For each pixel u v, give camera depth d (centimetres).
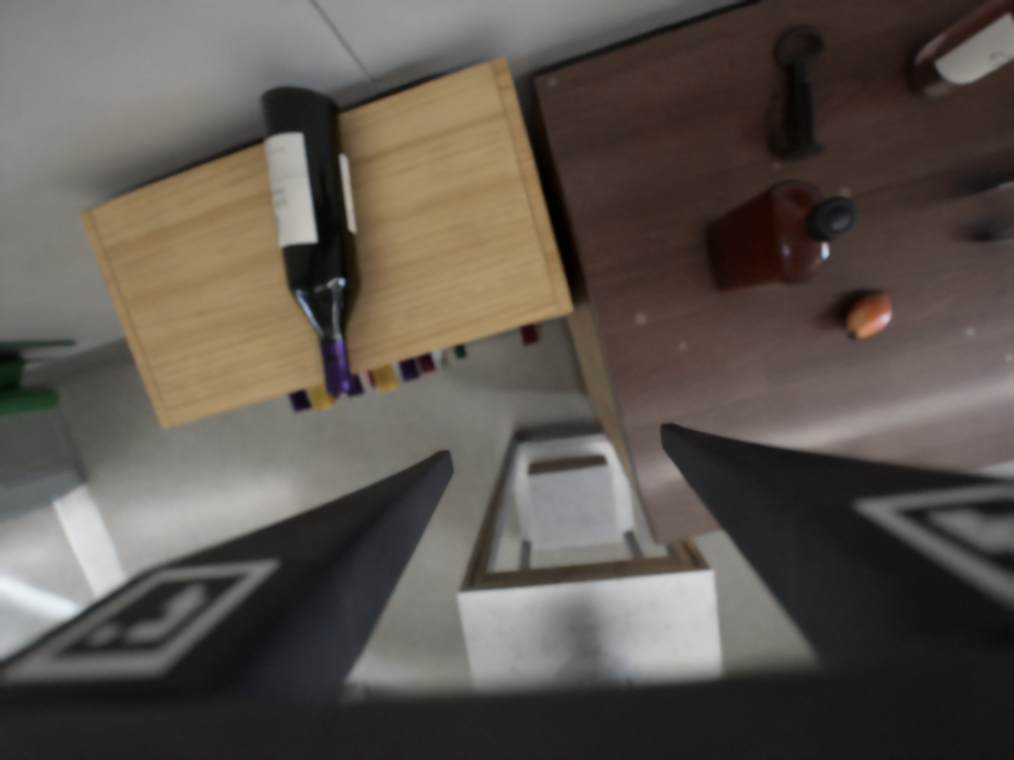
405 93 46.4
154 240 50.8
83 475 169.4
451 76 45.8
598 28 50.7
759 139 50.3
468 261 48.7
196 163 54.4
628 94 50.5
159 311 52.1
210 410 53.6
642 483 57.6
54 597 179.5
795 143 48.3
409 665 172.2
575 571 66.1
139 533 171.7
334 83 47.2
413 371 69.3
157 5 32.4
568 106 51.2
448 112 46.4
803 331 53.2
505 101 45.9
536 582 64.4
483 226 48.0
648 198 52.1
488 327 49.7
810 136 47.4
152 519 170.2
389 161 47.6
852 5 47.5
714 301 53.4
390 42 43.6
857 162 49.9
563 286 48.4
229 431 162.0
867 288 52.0
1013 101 47.8
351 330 50.8
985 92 47.9
